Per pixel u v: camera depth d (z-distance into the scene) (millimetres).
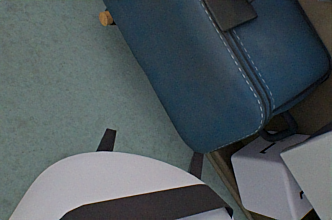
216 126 365
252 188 440
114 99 488
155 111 505
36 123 437
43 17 493
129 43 414
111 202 107
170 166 142
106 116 474
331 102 413
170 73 387
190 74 368
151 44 391
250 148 446
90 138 455
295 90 356
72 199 123
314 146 346
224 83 338
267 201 431
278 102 341
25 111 437
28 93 447
